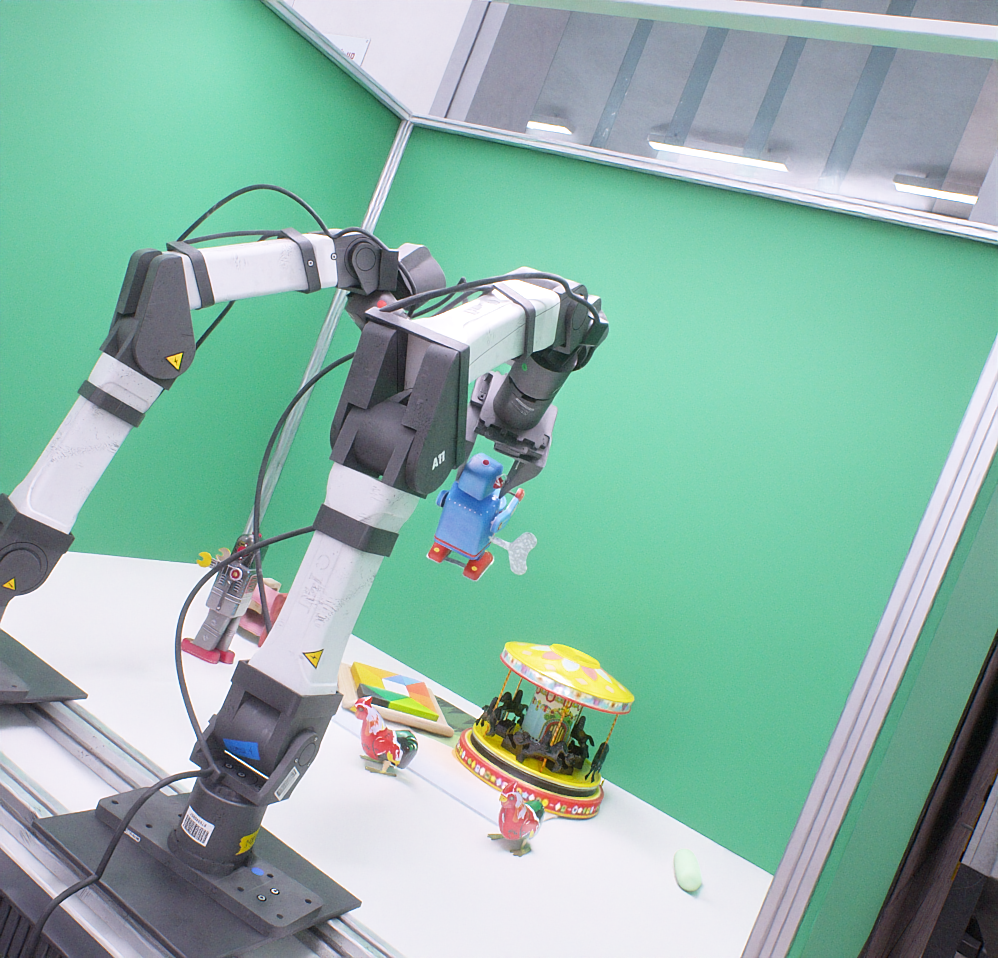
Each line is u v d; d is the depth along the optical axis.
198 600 1.680
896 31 1.015
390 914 0.908
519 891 1.058
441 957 0.870
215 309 1.748
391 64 2.153
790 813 1.432
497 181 1.856
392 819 1.114
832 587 1.452
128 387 1.005
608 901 1.121
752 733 1.475
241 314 1.801
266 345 1.878
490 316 0.859
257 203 1.743
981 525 0.489
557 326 0.943
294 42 1.689
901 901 1.555
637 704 1.568
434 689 1.703
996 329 1.399
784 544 1.496
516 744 1.366
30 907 0.726
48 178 1.417
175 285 0.992
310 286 1.093
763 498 1.522
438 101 2.056
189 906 0.734
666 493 1.599
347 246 1.108
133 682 1.215
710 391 1.590
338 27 2.260
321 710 0.807
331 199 1.887
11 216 1.392
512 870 1.104
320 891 0.827
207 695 1.267
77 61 1.394
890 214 1.476
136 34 1.452
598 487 1.659
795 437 1.513
